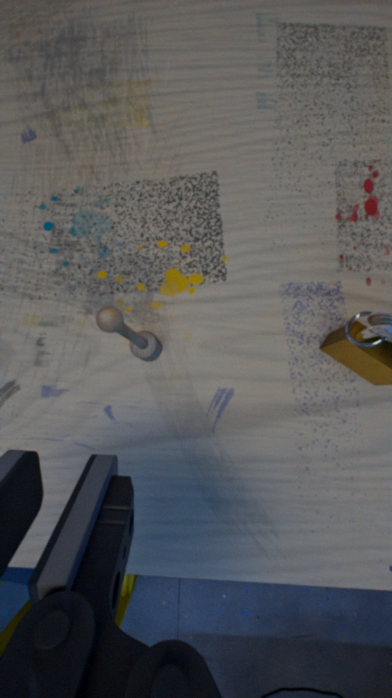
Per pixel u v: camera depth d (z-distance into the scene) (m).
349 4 0.281
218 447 0.229
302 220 0.253
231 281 0.247
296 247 0.249
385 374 0.202
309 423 0.230
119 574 0.066
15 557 0.222
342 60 0.273
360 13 0.279
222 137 0.266
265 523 0.221
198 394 0.235
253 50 0.277
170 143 0.266
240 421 0.231
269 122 0.266
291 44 0.277
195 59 0.277
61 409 0.236
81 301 0.248
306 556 0.217
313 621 0.992
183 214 0.256
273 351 0.238
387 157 0.258
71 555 0.058
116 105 0.273
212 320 0.243
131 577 0.902
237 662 0.982
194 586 1.017
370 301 0.241
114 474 0.086
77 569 0.059
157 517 0.223
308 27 0.279
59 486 0.228
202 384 0.236
